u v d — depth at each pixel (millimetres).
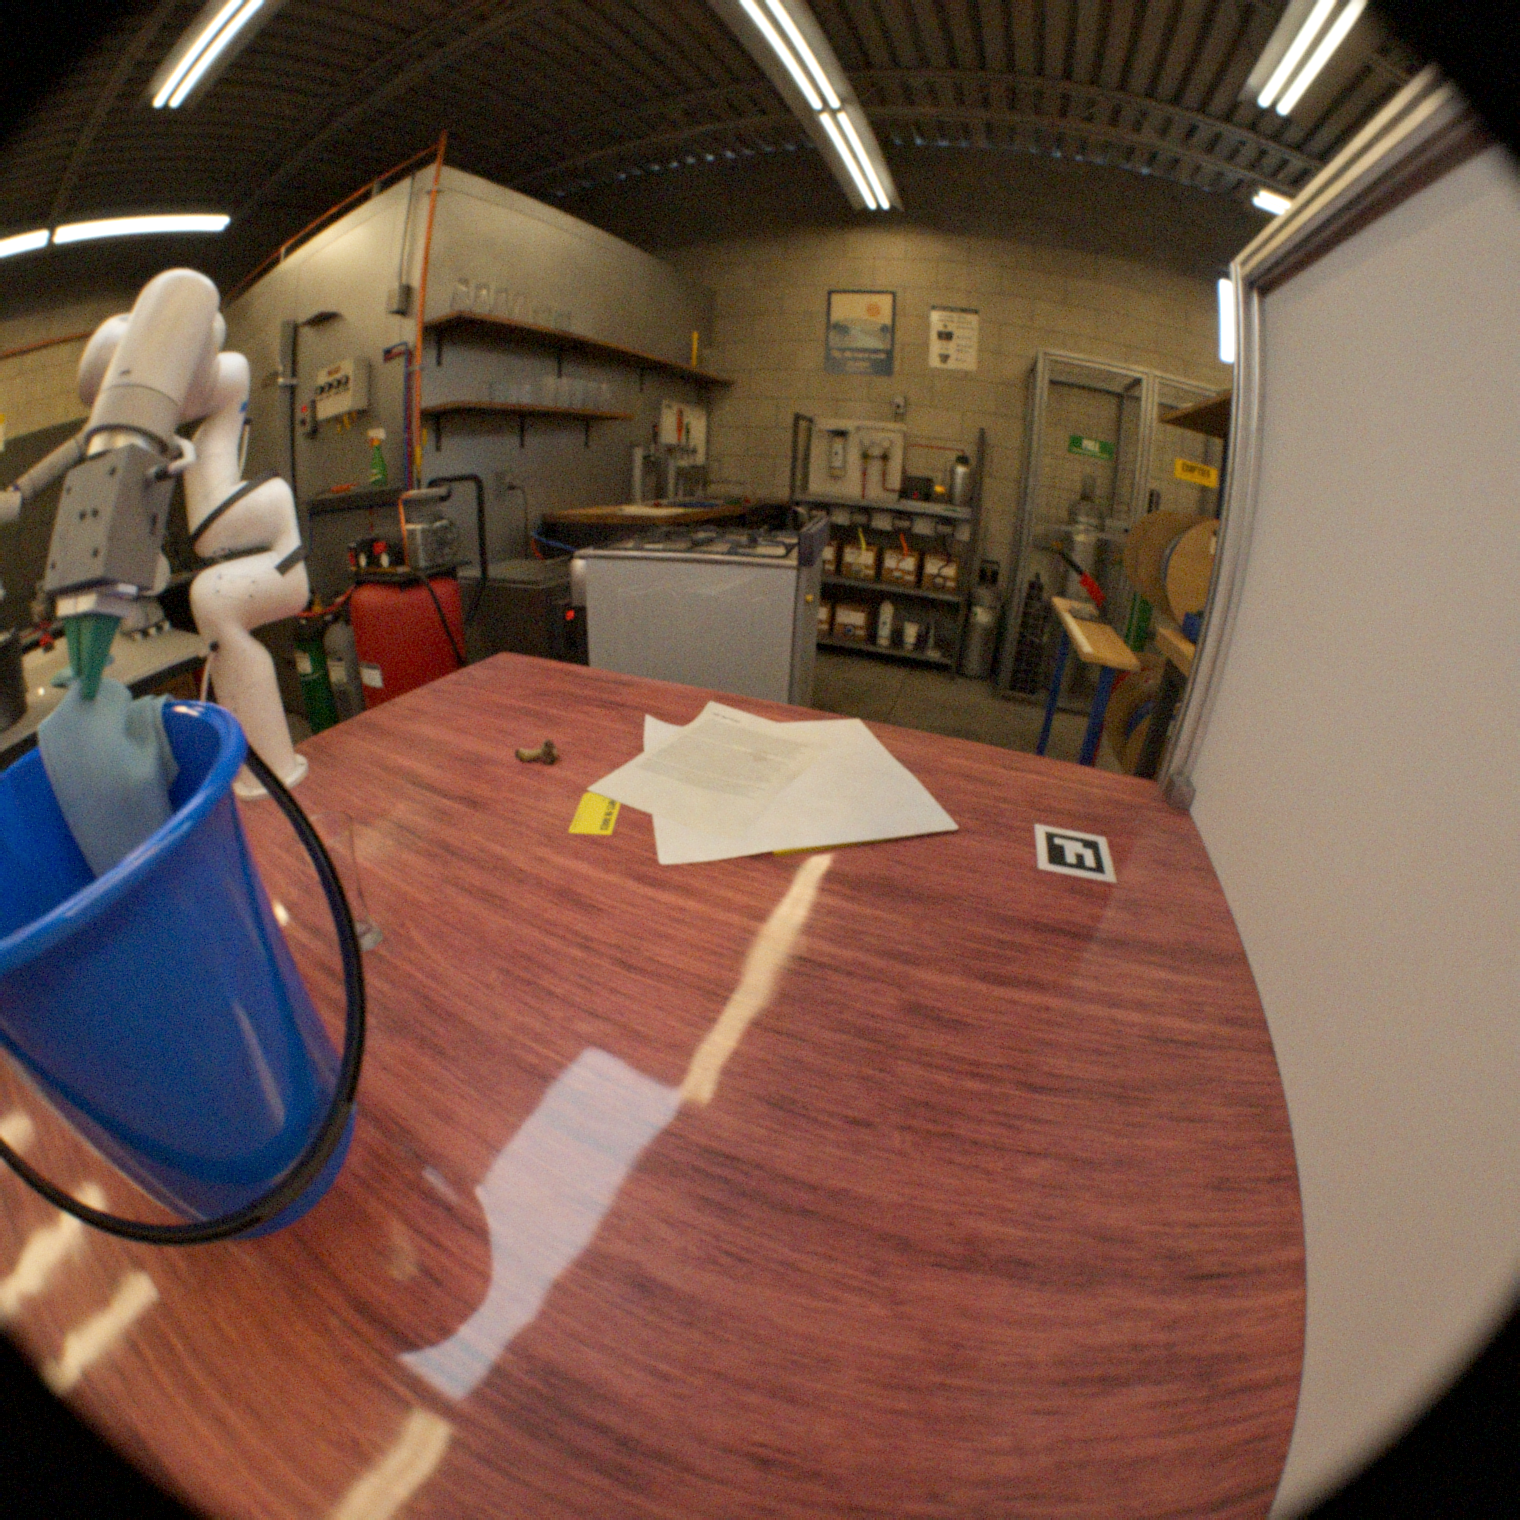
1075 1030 406
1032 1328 195
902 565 3452
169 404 220
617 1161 311
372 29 865
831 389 3478
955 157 2482
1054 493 3229
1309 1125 245
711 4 897
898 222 2837
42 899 187
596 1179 297
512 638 2004
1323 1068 261
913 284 3000
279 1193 189
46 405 1298
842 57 1668
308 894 496
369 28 848
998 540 3480
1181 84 1054
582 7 1172
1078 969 468
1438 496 205
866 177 2323
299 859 543
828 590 4028
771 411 3673
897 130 2424
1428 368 175
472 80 1616
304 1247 198
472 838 619
